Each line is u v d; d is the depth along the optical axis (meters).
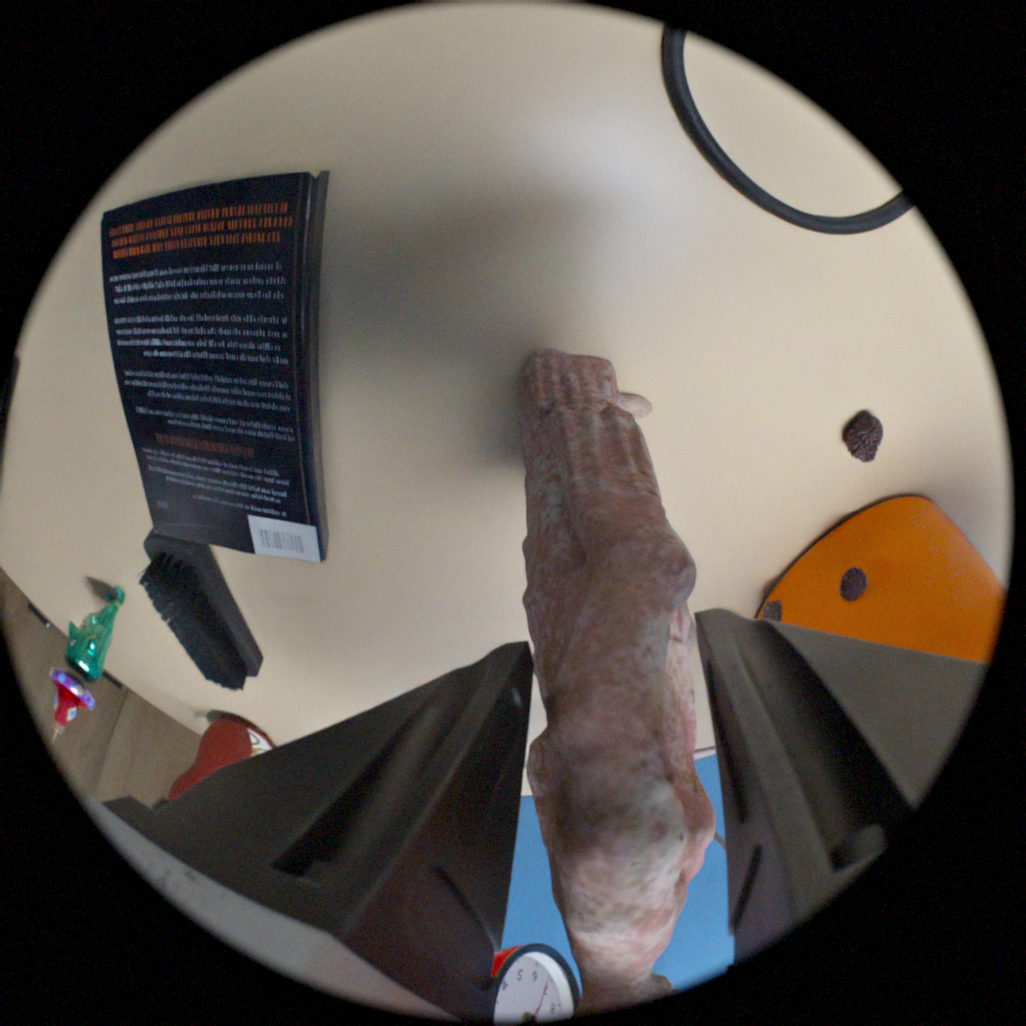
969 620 0.119
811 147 0.098
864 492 0.205
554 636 0.089
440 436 0.196
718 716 0.054
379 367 0.175
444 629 0.288
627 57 0.089
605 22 0.079
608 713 0.058
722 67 0.084
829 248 0.126
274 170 0.118
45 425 0.185
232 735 0.412
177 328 0.138
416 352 0.171
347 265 0.147
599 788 0.052
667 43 0.079
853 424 0.173
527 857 0.491
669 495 0.213
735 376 0.170
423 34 0.085
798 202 0.116
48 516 0.243
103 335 0.153
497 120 0.111
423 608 0.274
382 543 0.239
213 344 0.144
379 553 0.244
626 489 0.091
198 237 0.115
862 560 0.190
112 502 0.228
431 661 0.315
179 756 0.859
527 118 0.110
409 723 0.055
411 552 0.243
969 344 0.132
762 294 0.145
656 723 0.058
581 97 0.103
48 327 0.142
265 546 0.213
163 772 0.788
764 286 0.143
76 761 0.569
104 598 0.311
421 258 0.146
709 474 0.204
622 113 0.106
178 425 0.168
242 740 0.414
